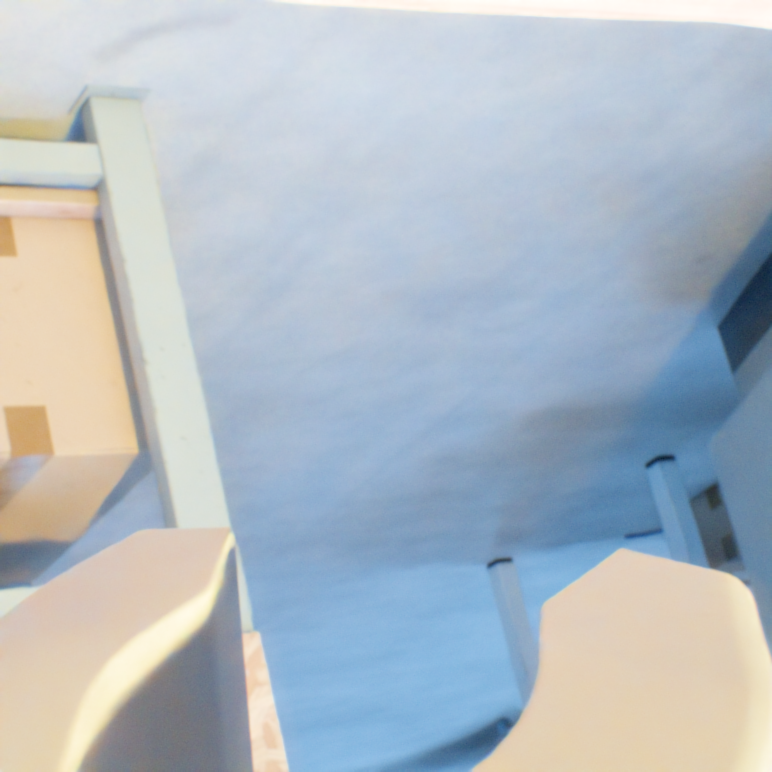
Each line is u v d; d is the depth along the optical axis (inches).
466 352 119.86
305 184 92.39
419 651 202.05
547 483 152.79
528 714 7.17
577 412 137.12
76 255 78.62
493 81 87.21
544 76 87.95
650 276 115.23
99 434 75.61
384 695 220.47
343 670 201.73
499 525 161.42
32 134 81.62
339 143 89.25
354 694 215.54
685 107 94.60
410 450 135.96
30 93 78.47
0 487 76.09
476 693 233.78
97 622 8.05
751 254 115.88
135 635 7.89
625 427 143.50
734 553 164.02
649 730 7.08
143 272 77.00
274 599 166.43
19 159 76.37
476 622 195.40
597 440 144.92
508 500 154.72
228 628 9.08
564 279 112.28
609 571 8.66
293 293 104.48
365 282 105.48
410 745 258.77
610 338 123.95
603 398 135.52
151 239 77.89
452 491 148.34
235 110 83.93
